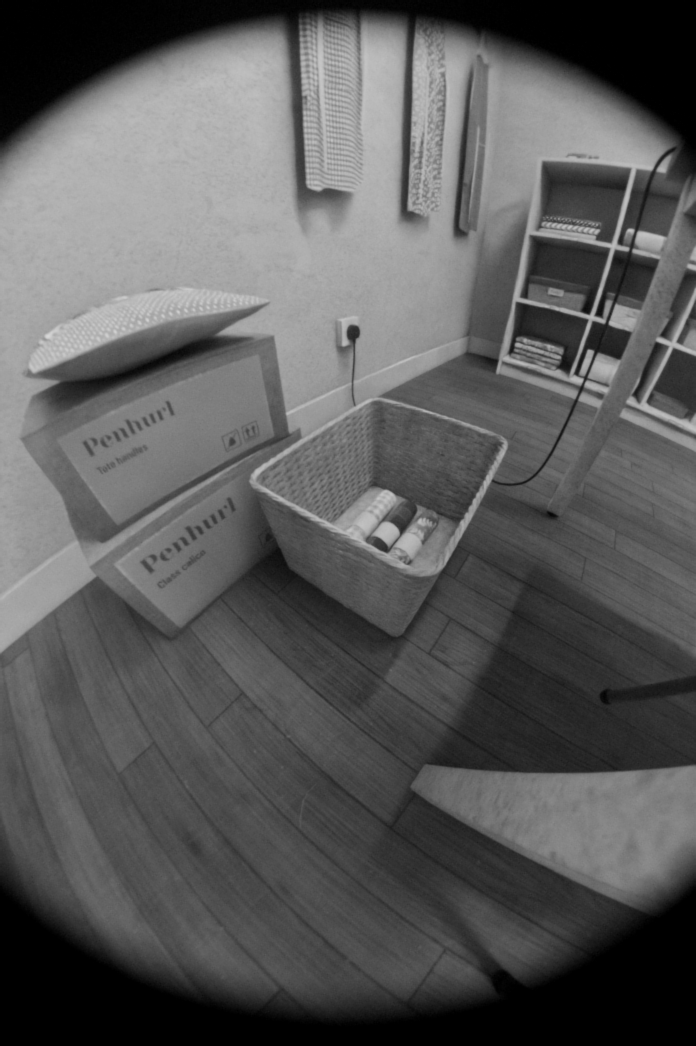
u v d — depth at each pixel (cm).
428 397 116.4
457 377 135.6
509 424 100.4
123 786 29.8
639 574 52.4
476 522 65.9
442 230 95.0
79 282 32.1
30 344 31.0
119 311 21.9
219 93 26.6
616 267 92.5
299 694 41.5
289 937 18.6
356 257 73.1
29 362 18.9
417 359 127.3
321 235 60.9
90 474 28.0
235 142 34.4
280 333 69.2
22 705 35.3
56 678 39.9
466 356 165.4
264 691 41.8
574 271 106.4
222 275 50.0
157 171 29.9
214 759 34.2
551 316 128.1
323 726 38.1
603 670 39.6
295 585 55.7
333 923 20.0
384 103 45.9
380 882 23.4
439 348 139.6
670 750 28.1
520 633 46.5
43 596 47.2
